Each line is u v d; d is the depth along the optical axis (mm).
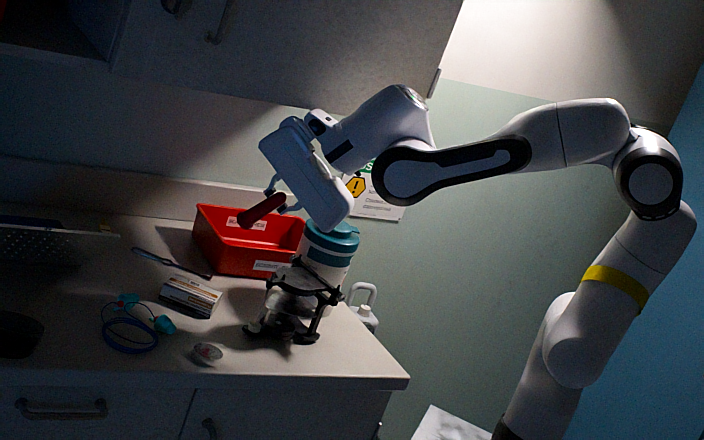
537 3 2602
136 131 2272
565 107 1888
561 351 1908
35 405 1769
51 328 1828
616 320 1932
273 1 1900
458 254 2854
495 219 2858
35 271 1980
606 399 3001
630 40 2792
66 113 2184
